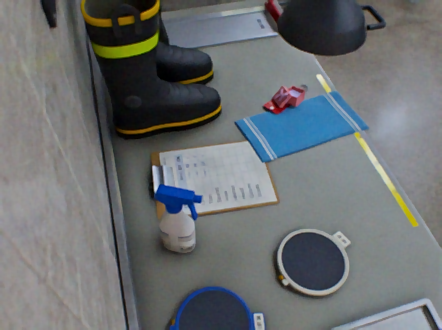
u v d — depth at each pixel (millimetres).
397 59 2845
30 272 303
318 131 1191
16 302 260
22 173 337
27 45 449
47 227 382
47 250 367
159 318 858
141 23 861
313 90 1303
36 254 328
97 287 573
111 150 1065
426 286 910
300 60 1395
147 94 1039
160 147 1146
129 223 995
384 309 878
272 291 899
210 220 1004
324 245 955
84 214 592
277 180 1083
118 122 1113
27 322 271
